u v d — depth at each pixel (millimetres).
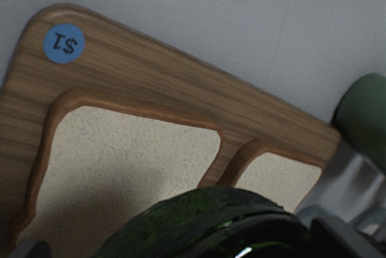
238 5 189
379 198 500
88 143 155
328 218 90
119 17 161
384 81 273
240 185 232
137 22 167
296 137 256
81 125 148
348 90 286
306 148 272
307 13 217
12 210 169
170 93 179
